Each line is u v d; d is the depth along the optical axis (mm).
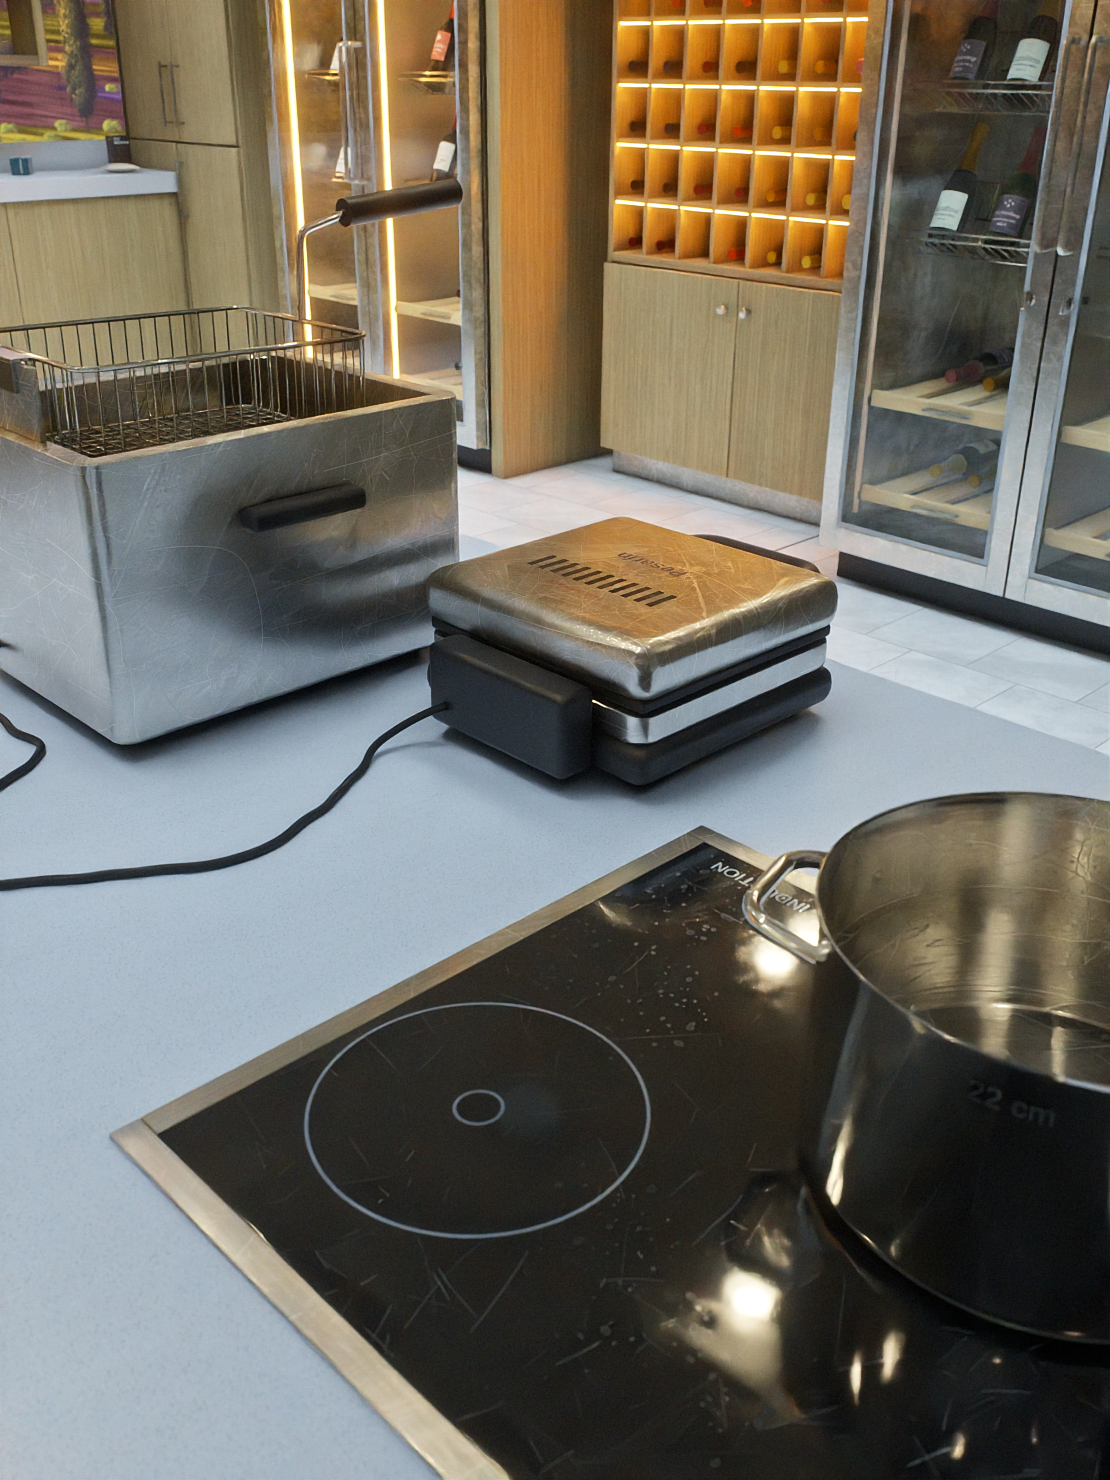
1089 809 665
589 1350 534
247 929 797
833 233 4191
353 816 916
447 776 969
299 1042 701
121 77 6266
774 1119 652
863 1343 538
